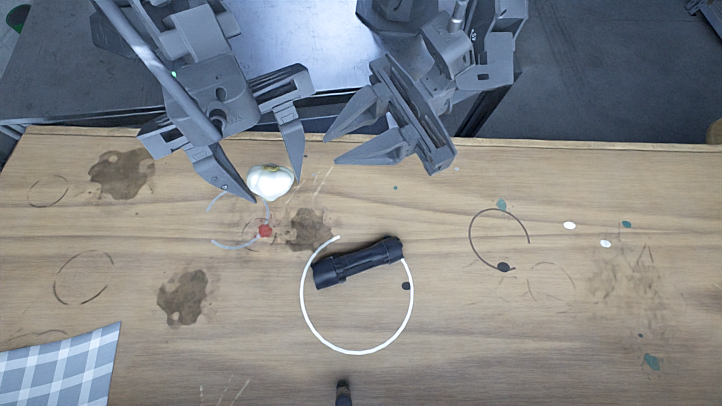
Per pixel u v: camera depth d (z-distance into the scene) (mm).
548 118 1763
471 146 588
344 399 330
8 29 1488
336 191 534
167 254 474
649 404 423
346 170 552
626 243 520
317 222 508
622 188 566
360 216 516
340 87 638
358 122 362
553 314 465
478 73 338
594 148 603
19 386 396
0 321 426
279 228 500
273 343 429
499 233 516
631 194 561
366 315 451
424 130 355
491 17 325
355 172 551
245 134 574
